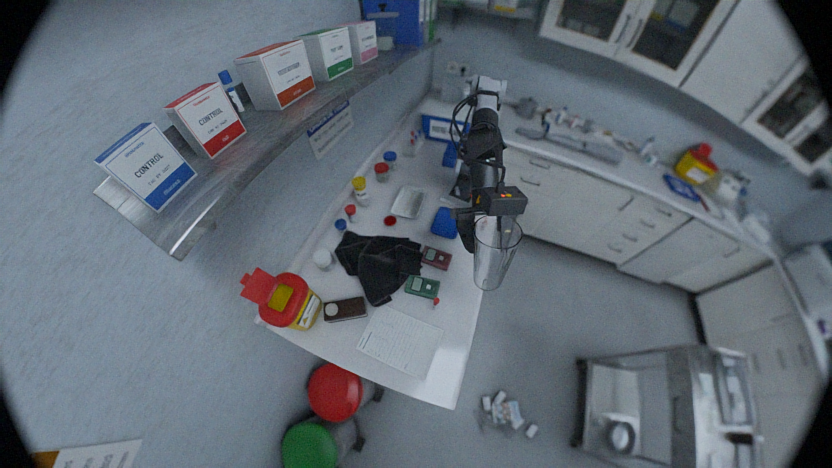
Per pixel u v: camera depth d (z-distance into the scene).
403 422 1.090
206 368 0.382
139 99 0.171
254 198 0.438
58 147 0.102
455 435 1.047
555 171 1.165
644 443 0.880
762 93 0.409
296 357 0.782
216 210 0.187
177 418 0.303
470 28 1.071
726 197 0.877
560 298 1.509
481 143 0.364
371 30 0.408
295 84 0.296
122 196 0.186
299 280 0.483
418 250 0.693
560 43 0.953
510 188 0.331
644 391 1.071
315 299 0.540
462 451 0.995
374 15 0.425
